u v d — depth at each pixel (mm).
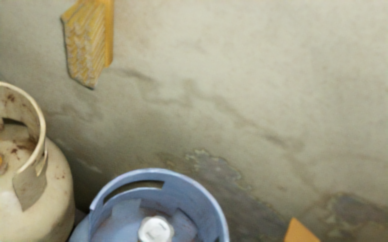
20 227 829
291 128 583
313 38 463
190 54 575
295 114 560
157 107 705
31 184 761
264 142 634
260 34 494
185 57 584
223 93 599
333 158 585
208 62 569
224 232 642
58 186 867
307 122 560
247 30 499
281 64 511
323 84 502
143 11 560
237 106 605
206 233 731
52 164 879
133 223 789
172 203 776
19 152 853
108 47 618
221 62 557
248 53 524
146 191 761
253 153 667
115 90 730
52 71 788
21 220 828
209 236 719
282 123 585
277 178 684
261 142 637
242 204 797
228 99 604
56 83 813
